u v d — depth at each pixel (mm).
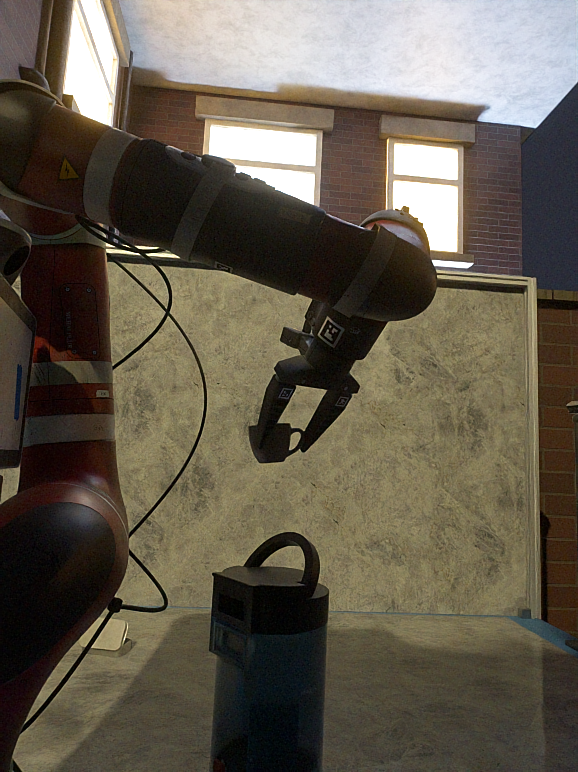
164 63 5261
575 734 912
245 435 1661
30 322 576
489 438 1726
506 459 1722
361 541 1649
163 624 1399
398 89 5461
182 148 5545
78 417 619
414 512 1674
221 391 1672
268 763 689
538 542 1665
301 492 1653
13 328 509
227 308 1709
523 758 826
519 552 1686
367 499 1667
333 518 1651
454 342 1759
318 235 499
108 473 635
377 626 1475
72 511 459
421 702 1007
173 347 1677
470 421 1728
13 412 536
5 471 1587
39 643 401
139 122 5541
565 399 1926
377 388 1716
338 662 1191
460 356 1754
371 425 1699
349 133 5734
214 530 1616
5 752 408
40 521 438
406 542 1660
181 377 1667
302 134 5646
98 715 895
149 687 1014
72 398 619
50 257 655
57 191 501
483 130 5881
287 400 727
